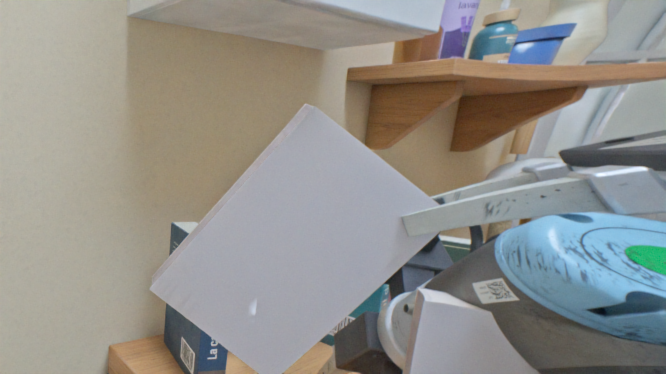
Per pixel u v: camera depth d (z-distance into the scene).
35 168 0.515
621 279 0.233
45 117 0.511
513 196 0.277
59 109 0.517
